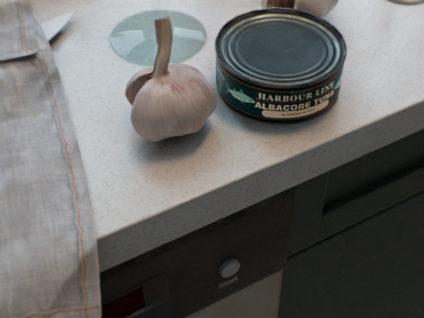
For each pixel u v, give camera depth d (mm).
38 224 361
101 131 417
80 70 461
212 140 411
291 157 402
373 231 617
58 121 422
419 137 566
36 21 497
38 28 482
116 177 389
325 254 596
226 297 525
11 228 359
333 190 548
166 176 390
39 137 411
